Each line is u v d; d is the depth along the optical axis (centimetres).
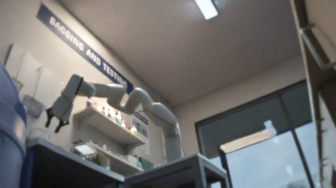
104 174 134.0
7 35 182.7
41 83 197.3
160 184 147.6
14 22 193.5
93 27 294.5
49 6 242.7
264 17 308.0
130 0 273.3
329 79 90.7
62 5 263.5
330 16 46.9
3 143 67.7
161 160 330.6
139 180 131.6
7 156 68.1
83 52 267.6
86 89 140.1
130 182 133.8
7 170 66.7
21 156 78.5
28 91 182.3
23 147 78.4
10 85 92.3
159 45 327.4
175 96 411.3
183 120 407.9
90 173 131.6
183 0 280.4
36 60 200.8
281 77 362.2
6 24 184.9
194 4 285.8
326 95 90.5
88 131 229.9
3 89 87.9
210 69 371.7
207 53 346.7
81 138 218.2
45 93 197.5
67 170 126.7
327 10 47.2
